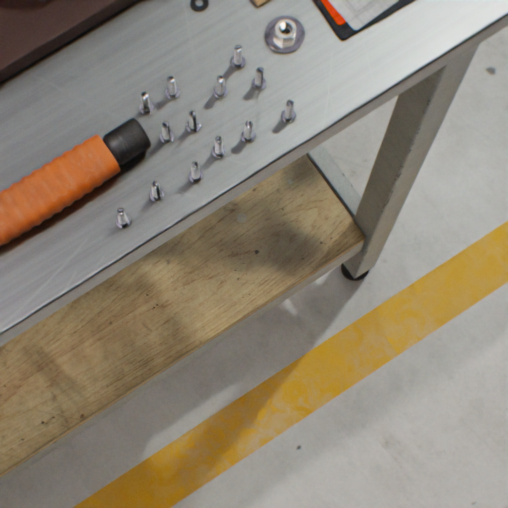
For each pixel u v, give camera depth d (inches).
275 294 60.86
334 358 69.17
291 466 67.66
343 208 62.00
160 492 67.27
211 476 67.49
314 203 62.06
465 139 72.54
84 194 33.78
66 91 35.03
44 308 33.58
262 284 60.99
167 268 61.19
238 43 35.42
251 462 67.72
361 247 63.36
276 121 34.81
